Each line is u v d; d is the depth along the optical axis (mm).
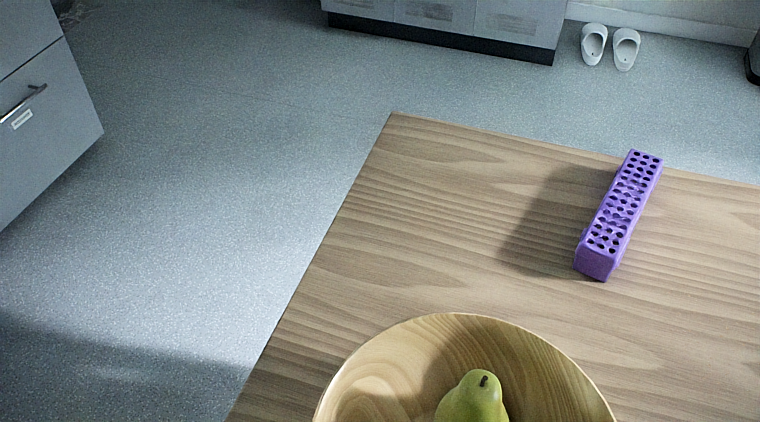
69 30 2407
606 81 2163
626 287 602
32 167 1634
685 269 618
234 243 1625
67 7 2539
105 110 2038
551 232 653
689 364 542
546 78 2176
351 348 553
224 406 1301
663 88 2134
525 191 697
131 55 2278
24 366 1367
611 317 577
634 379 532
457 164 730
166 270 1560
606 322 573
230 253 1600
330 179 1801
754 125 1988
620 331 566
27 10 1503
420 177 714
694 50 2310
